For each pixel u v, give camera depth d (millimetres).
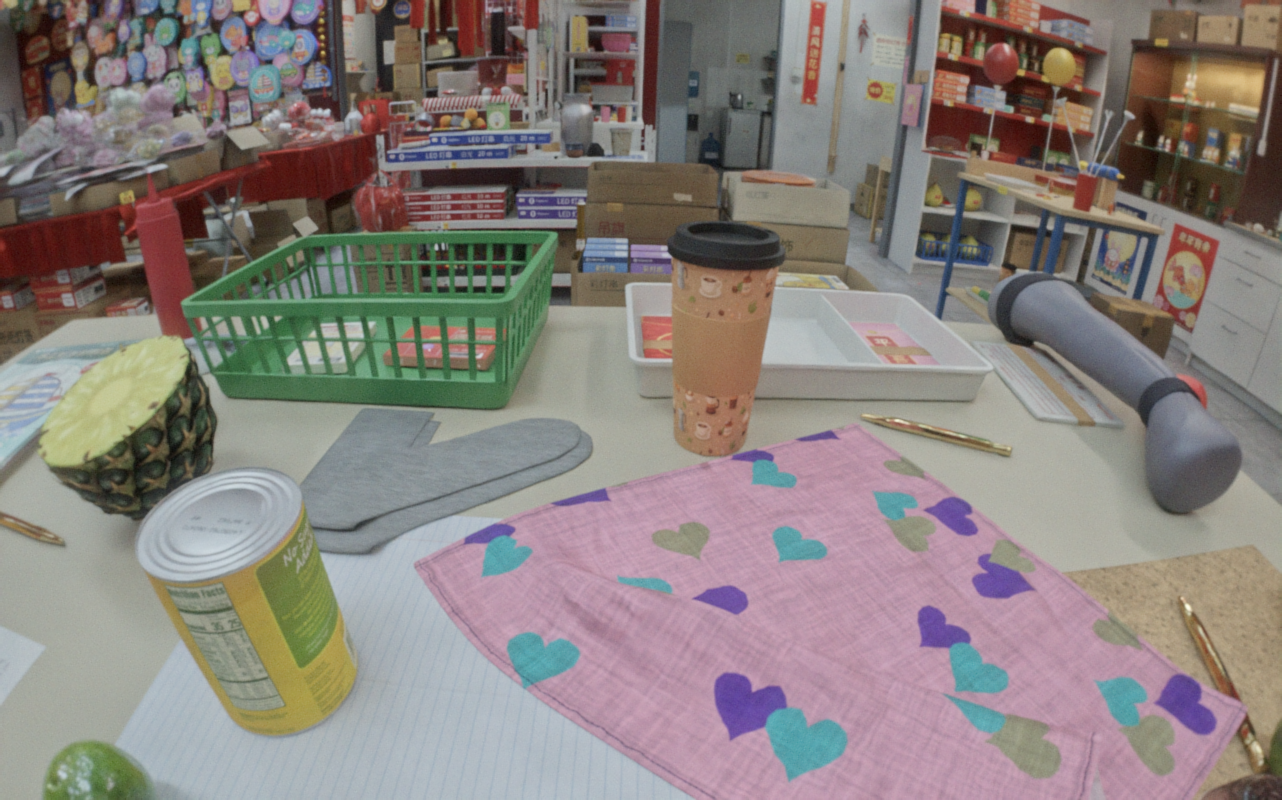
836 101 5363
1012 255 3890
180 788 200
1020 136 3769
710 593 337
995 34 3429
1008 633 303
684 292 408
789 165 5681
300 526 226
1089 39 3194
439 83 3191
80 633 259
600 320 704
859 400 554
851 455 468
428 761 237
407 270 2590
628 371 587
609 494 415
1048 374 619
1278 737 189
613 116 3641
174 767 208
